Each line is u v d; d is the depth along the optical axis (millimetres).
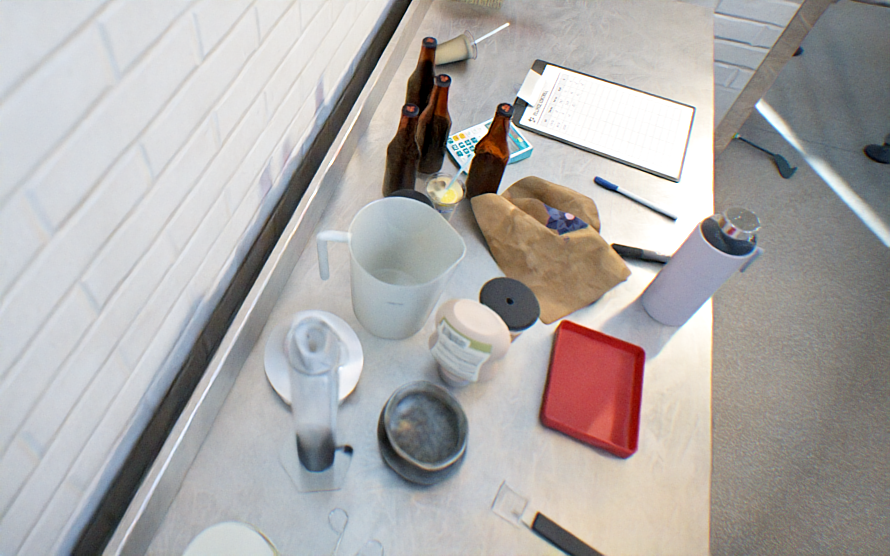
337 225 1097
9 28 424
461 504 785
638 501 775
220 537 744
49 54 467
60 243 549
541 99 1284
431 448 821
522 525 765
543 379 889
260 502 800
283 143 1040
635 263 1010
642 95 1275
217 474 826
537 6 1514
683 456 808
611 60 1361
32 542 655
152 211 688
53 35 466
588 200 1046
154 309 766
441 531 766
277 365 892
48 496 658
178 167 715
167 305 798
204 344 970
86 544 782
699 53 1360
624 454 799
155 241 716
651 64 1344
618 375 883
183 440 776
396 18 1582
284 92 971
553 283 989
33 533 652
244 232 990
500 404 868
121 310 689
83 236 579
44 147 493
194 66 680
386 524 775
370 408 875
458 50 1347
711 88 1282
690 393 863
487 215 1051
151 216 689
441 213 1042
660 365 893
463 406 869
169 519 792
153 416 864
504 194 1114
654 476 794
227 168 849
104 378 698
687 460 804
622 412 848
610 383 876
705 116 1228
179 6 616
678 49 1373
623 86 1297
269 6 821
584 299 961
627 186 1120
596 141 1195
